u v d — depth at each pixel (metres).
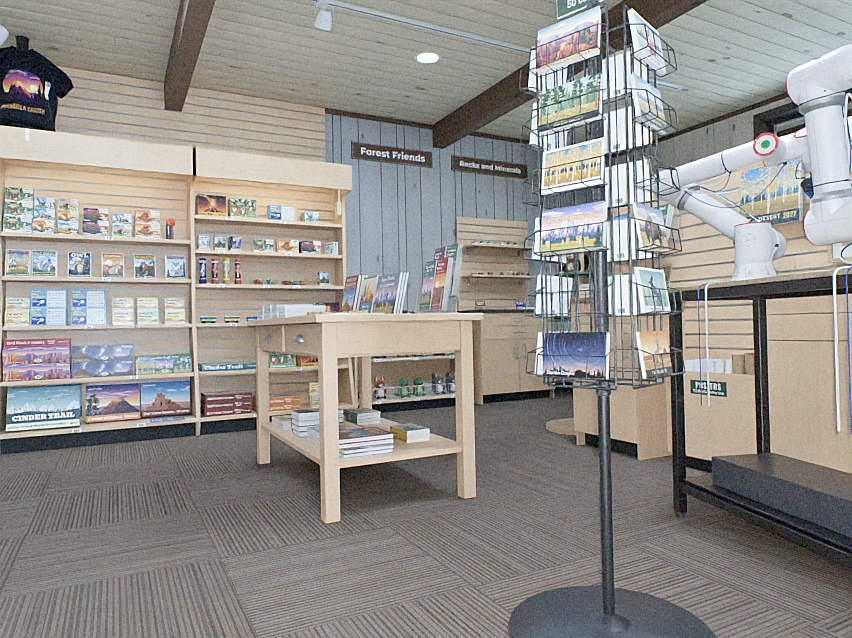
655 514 2.304
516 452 3.478
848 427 2.188
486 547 1.997
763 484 1.917
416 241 5.815
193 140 4.863
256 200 4.824
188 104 4.863
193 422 4.265
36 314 3.943
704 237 3.301
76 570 1.875
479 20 3.911
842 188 1.708
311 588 1.709
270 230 4.871
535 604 1.549
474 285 6.080
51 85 4.001
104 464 3.388
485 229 6.158
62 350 3.939
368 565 1.867
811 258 2.785
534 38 4.172
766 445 2.321
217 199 4.499
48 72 3.985
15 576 1.838
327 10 3.566
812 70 1.701
